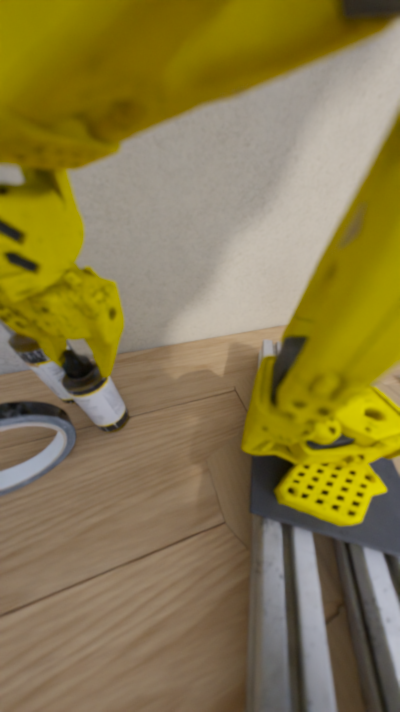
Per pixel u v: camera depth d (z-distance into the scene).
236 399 0.287
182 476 0.211
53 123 0.056
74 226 0.107
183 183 0.228
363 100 0.224
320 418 0.080
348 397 0.063
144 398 0.286
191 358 0.354
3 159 0.063
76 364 0.170
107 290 0.121
